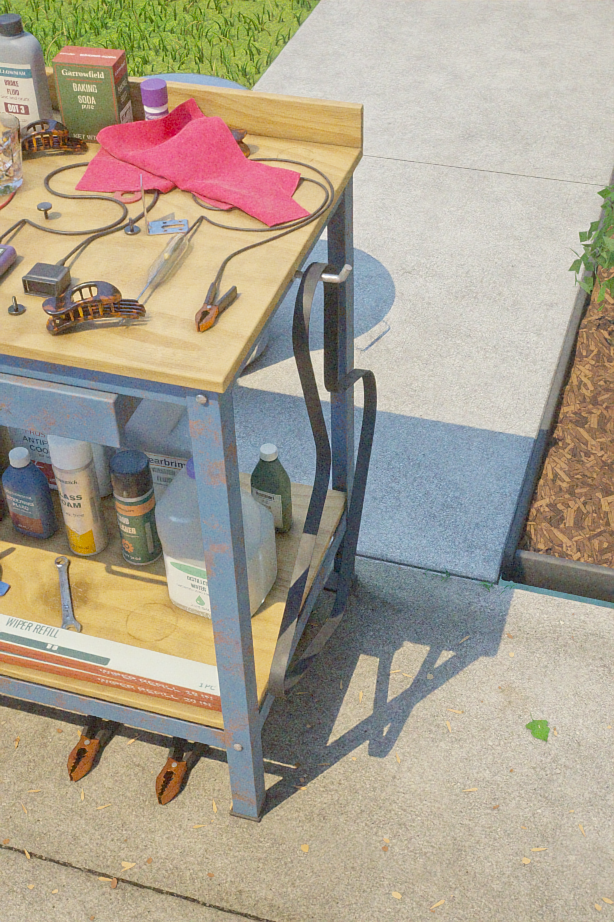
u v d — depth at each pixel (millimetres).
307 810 1992
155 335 1467
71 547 2122
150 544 2076
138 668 1869
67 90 1774
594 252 2778
